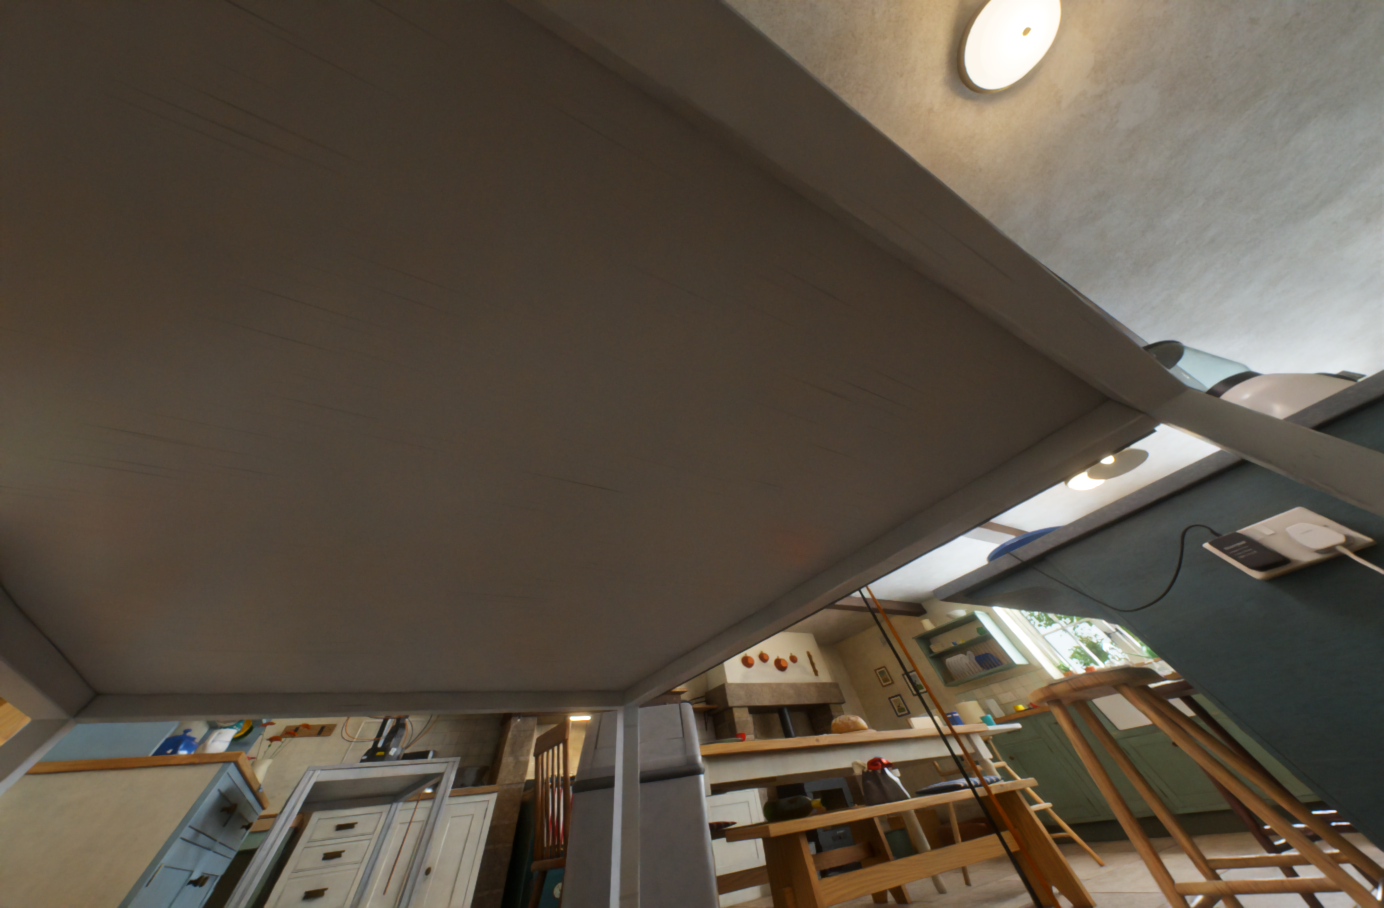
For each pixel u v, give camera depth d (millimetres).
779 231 233
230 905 1137
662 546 473
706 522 447
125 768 1185
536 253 226
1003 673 4161
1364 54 1466
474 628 573
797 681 4760
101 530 342
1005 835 1799
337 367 261
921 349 308
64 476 297
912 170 191
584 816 1044
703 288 252
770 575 566
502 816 2808
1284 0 1330
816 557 542
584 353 276
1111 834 2838
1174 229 1870
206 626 478
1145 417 353
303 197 195
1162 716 889
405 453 321
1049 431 403
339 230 207
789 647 5146
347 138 182
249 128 176
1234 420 305
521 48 168
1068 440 391
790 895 1314
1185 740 844
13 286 207
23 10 146
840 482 423
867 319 283
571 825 1033
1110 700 3038
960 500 454
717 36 150
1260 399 779
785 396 326
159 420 273
